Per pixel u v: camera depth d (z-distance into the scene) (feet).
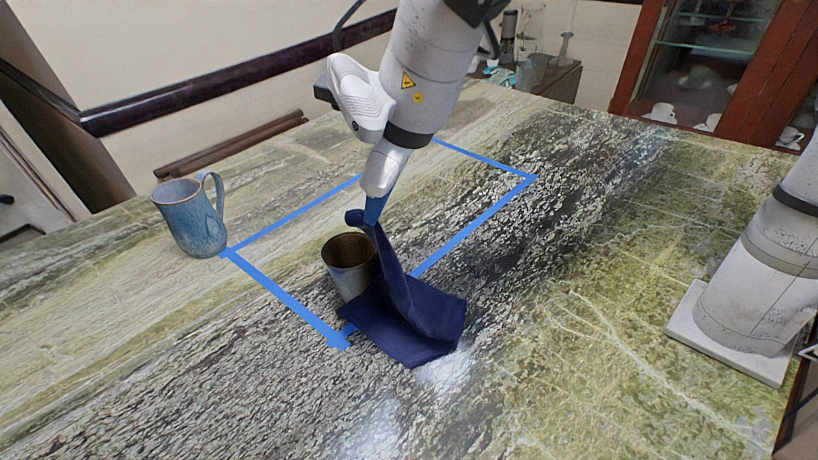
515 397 1.815
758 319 1.756
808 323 2.044
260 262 2.501
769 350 1.849
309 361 1.991
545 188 2.905
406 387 1.868
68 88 3.353
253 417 1.815
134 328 2.198
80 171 5.446
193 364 2.022
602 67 6.088
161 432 1.801
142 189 4.001
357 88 1.164
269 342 2.083
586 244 2.480
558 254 2.430
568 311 2.132
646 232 2.530
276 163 3.313
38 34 3.131
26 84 3.978
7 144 5.126
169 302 2.311
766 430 1.706
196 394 1.911
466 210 2.772
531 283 2.277
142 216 2.875
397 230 2.656
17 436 1.839
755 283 1.686
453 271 2.368
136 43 3.538
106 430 1.827
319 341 2.069
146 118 3.758
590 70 6.208
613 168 3.031
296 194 2.997
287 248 2.580
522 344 2.001
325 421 1.781
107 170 4.239
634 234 2.523
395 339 2.048
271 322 2.171
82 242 2.706
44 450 1.789
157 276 2.459
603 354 1.951
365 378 1.910
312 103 4.972
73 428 1.844
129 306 2.307
